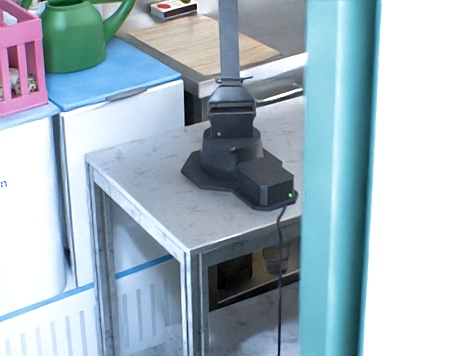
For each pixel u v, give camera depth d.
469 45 0.830
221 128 2.480
